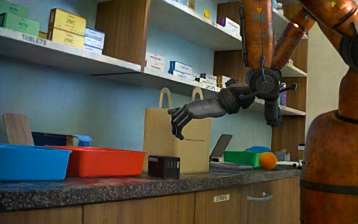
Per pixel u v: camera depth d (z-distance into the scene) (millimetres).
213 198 1122
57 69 1148
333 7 875
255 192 1365
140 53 1168
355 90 907
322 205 951
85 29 1125
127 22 1208
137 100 1472
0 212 556
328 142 964
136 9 1196
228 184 1156
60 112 1160
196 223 1046
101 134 1312
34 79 1075
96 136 1292
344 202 912
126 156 939
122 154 927
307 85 2547
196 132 1202
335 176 934
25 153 672
